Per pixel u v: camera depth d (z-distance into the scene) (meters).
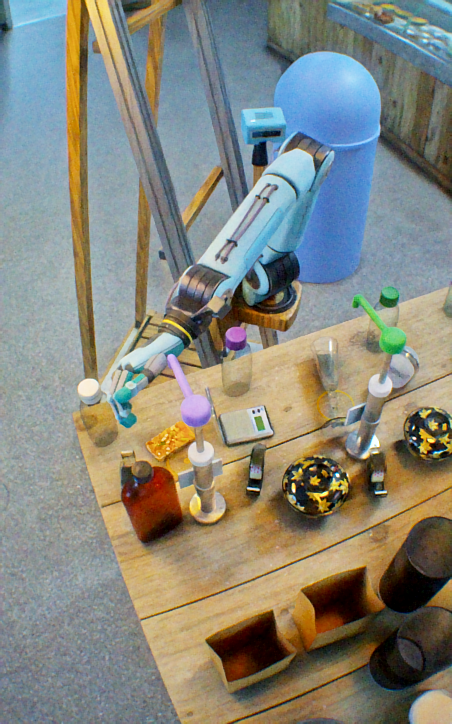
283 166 1.034
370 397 0.975
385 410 1.165
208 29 1.322
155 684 1.561
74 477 2.074
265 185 1.010
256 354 1.273
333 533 0.990
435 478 1.053
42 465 2.107
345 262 2.681
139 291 2.159
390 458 1.089
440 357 1.255
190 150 3.611
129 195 3.279
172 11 6.039
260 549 0.975
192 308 0.931
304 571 0.944
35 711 1.471
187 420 0.785
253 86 4.316
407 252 2.892
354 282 2.742
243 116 1.444
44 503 1.999
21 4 7.192
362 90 2.067
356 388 1.205
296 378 1.227
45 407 2.290
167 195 1.241
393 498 1.031
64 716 1.468
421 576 0.742
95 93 4.354
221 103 1.473
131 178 3.405
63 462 2.117
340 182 2.317
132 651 1.636
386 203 3.186
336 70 2.044
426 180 3.366
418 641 0.823
